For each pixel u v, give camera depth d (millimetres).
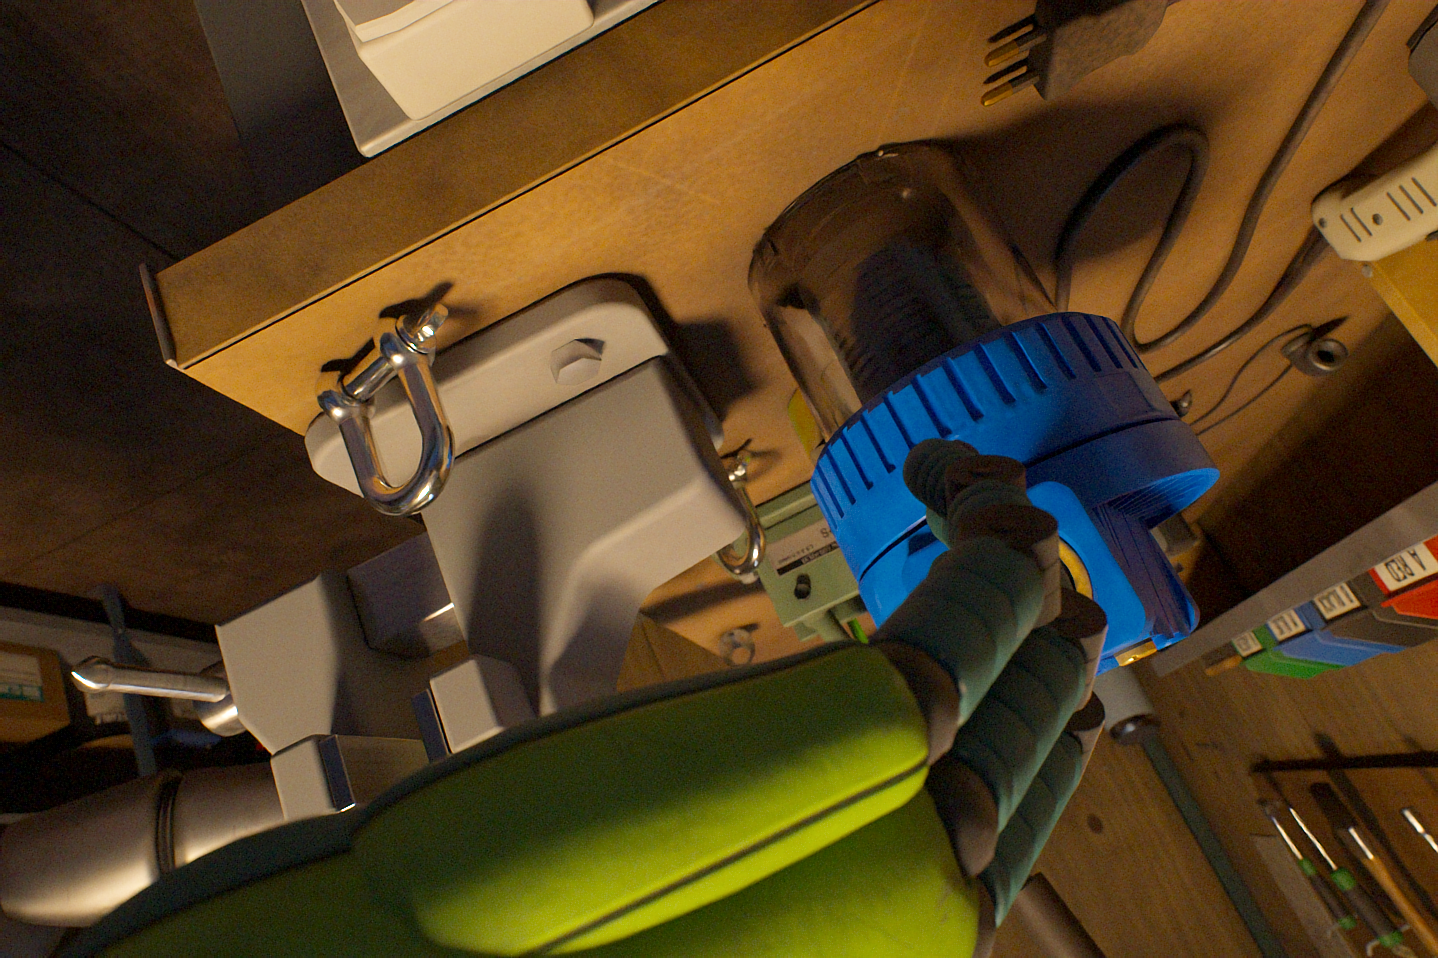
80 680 348
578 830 101
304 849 100
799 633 693
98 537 2076
